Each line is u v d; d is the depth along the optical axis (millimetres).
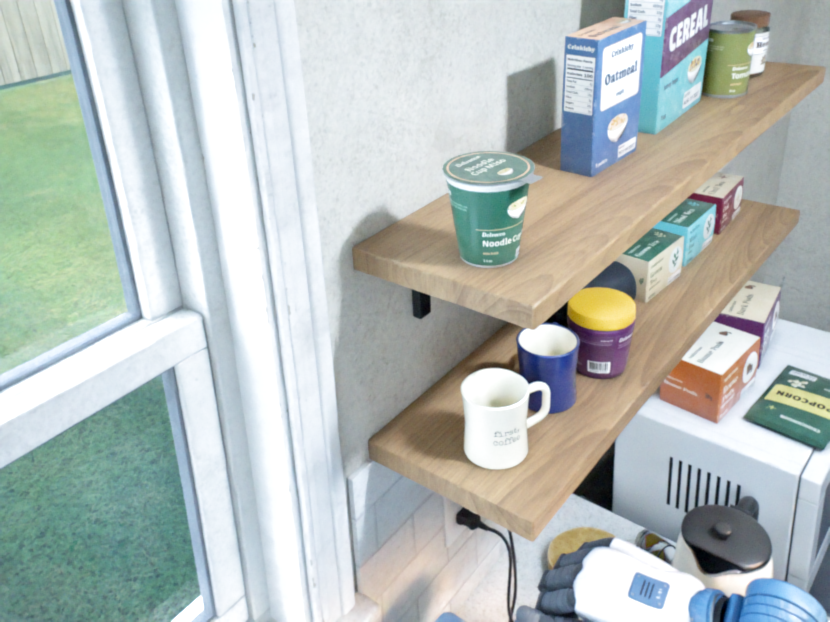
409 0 982
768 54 2149
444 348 1225
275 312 920
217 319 945
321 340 969
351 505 1115
